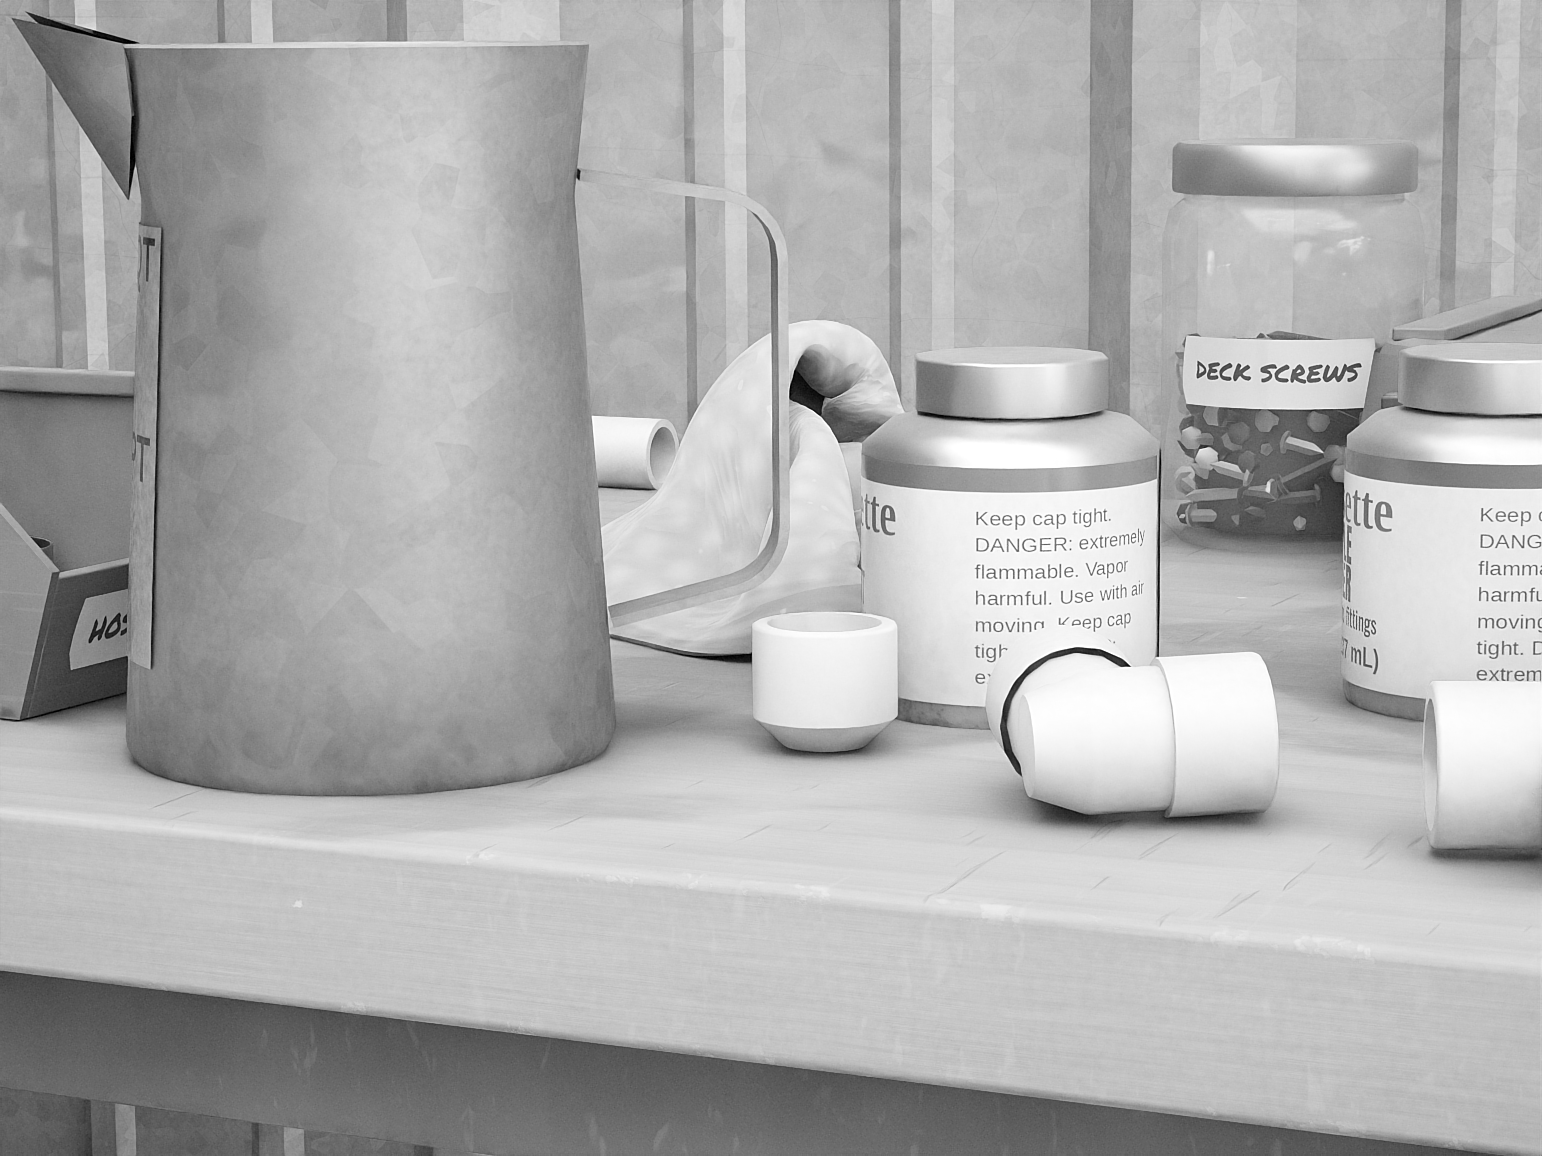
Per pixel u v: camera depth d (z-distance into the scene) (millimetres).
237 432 803
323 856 765
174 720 820
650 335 1454
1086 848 751
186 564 814
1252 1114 685
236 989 779
